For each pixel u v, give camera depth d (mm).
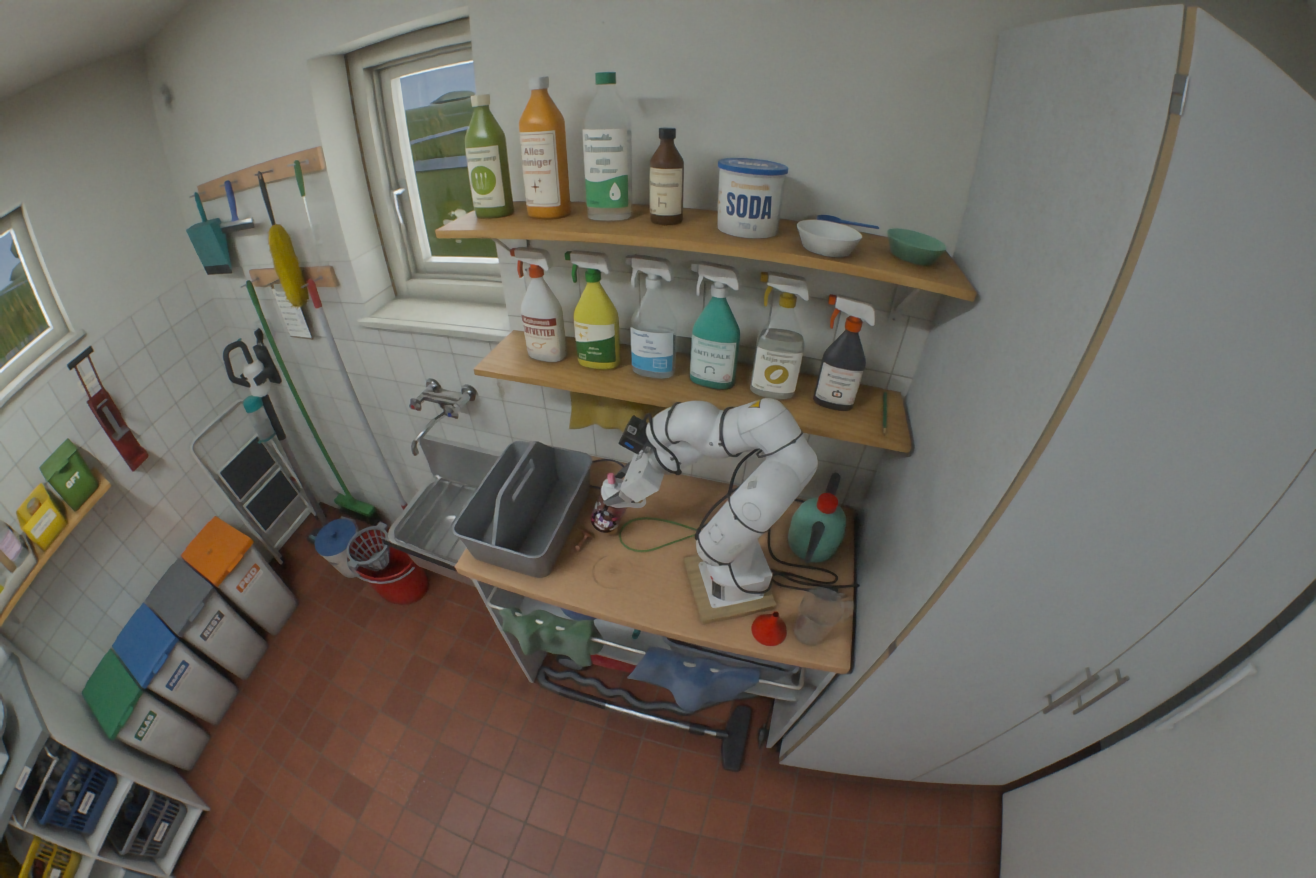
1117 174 295
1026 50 433
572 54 754
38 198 632
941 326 844
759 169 677
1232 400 299
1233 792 356
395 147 1167
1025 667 711
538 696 1725
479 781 1447
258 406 1669
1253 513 351
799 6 602
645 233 773
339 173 1088
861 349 887
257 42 791
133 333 1211
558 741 1590
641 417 1190
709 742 1594
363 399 1657
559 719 1657
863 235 818
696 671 1021
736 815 1379
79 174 768
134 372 1248
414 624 1932
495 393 1422
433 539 1777
